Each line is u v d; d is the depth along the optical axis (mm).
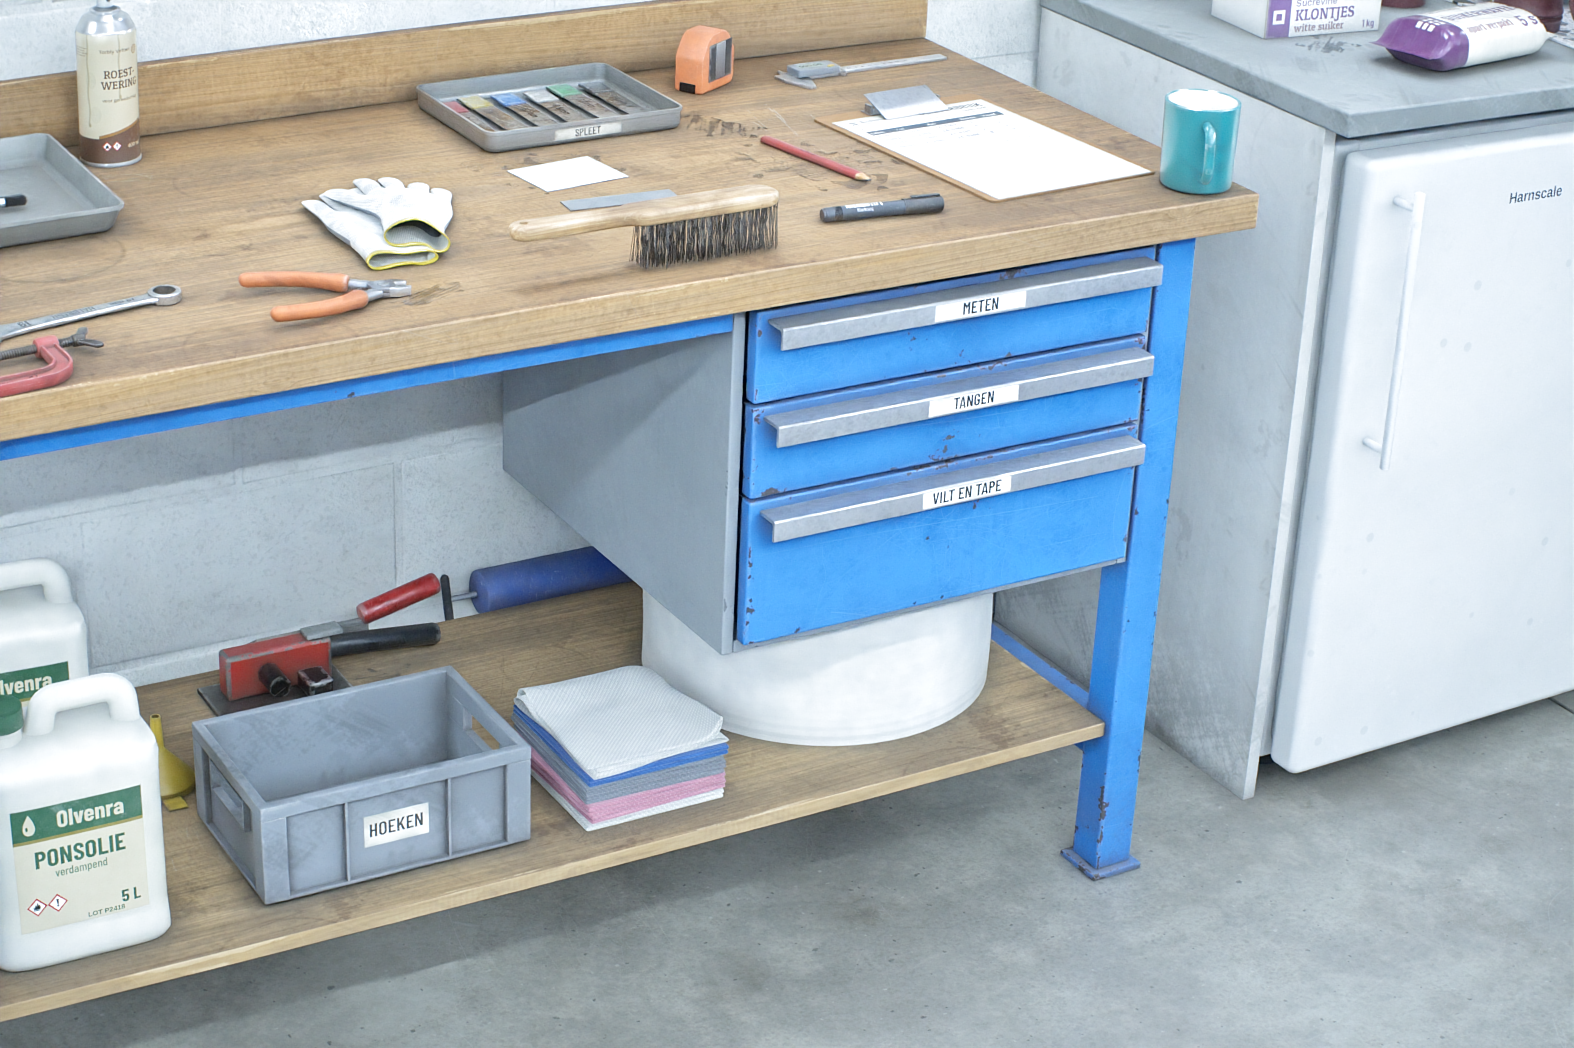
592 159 3045
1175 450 3565
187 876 2940
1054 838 3475
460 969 3170
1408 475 3442
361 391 2646
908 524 3020
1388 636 3538
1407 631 3553
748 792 3146
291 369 2537
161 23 3063
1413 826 3528
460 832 2983
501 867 2985
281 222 2832
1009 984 3186
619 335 2767
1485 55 3344
